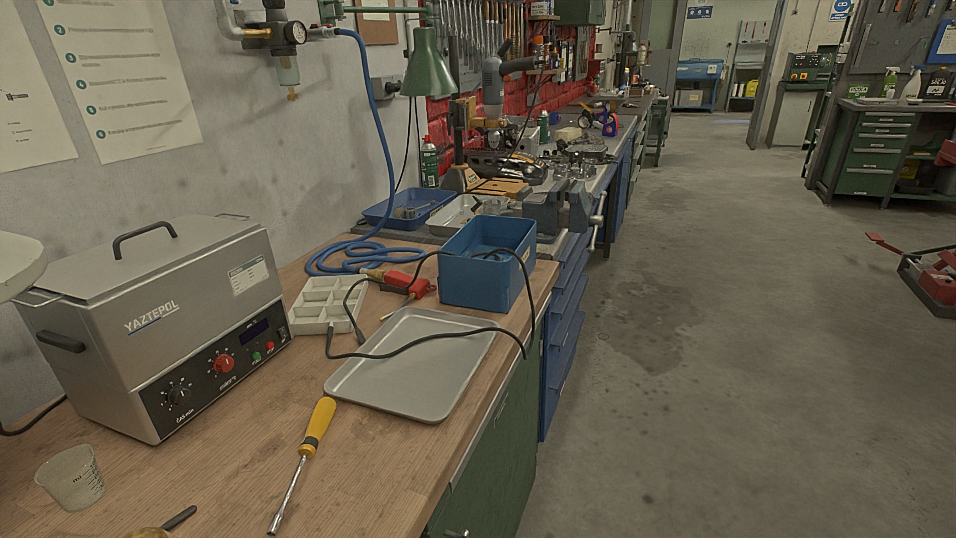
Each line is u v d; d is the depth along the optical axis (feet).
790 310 8.455
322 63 4.216
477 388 2.522
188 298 2.220
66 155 2.518
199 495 1.977
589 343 7.777
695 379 6.865
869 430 5.872
